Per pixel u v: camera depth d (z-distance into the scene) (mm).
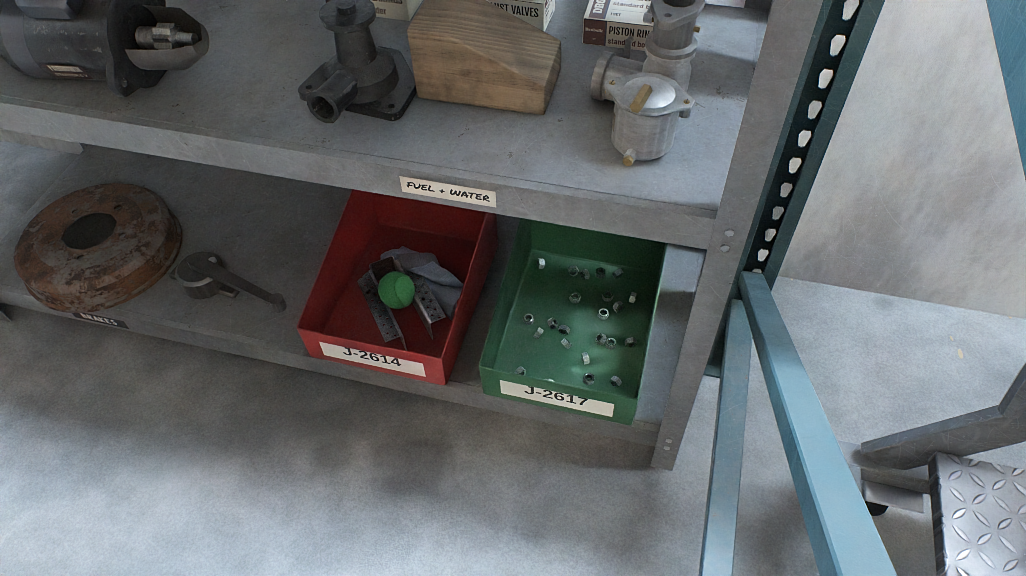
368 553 1231
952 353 1437
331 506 1283
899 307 1508
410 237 1495
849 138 1267
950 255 1406
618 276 1412
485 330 1355
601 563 1210
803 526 1238
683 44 847
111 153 1685
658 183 863
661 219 848
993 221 1322
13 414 1413
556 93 971
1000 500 1005
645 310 1367
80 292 1369
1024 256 1364
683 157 889
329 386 1431
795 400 682
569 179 871
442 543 1238
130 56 945
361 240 1454
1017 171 1234
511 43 923
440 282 1373
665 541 1229
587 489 1289
